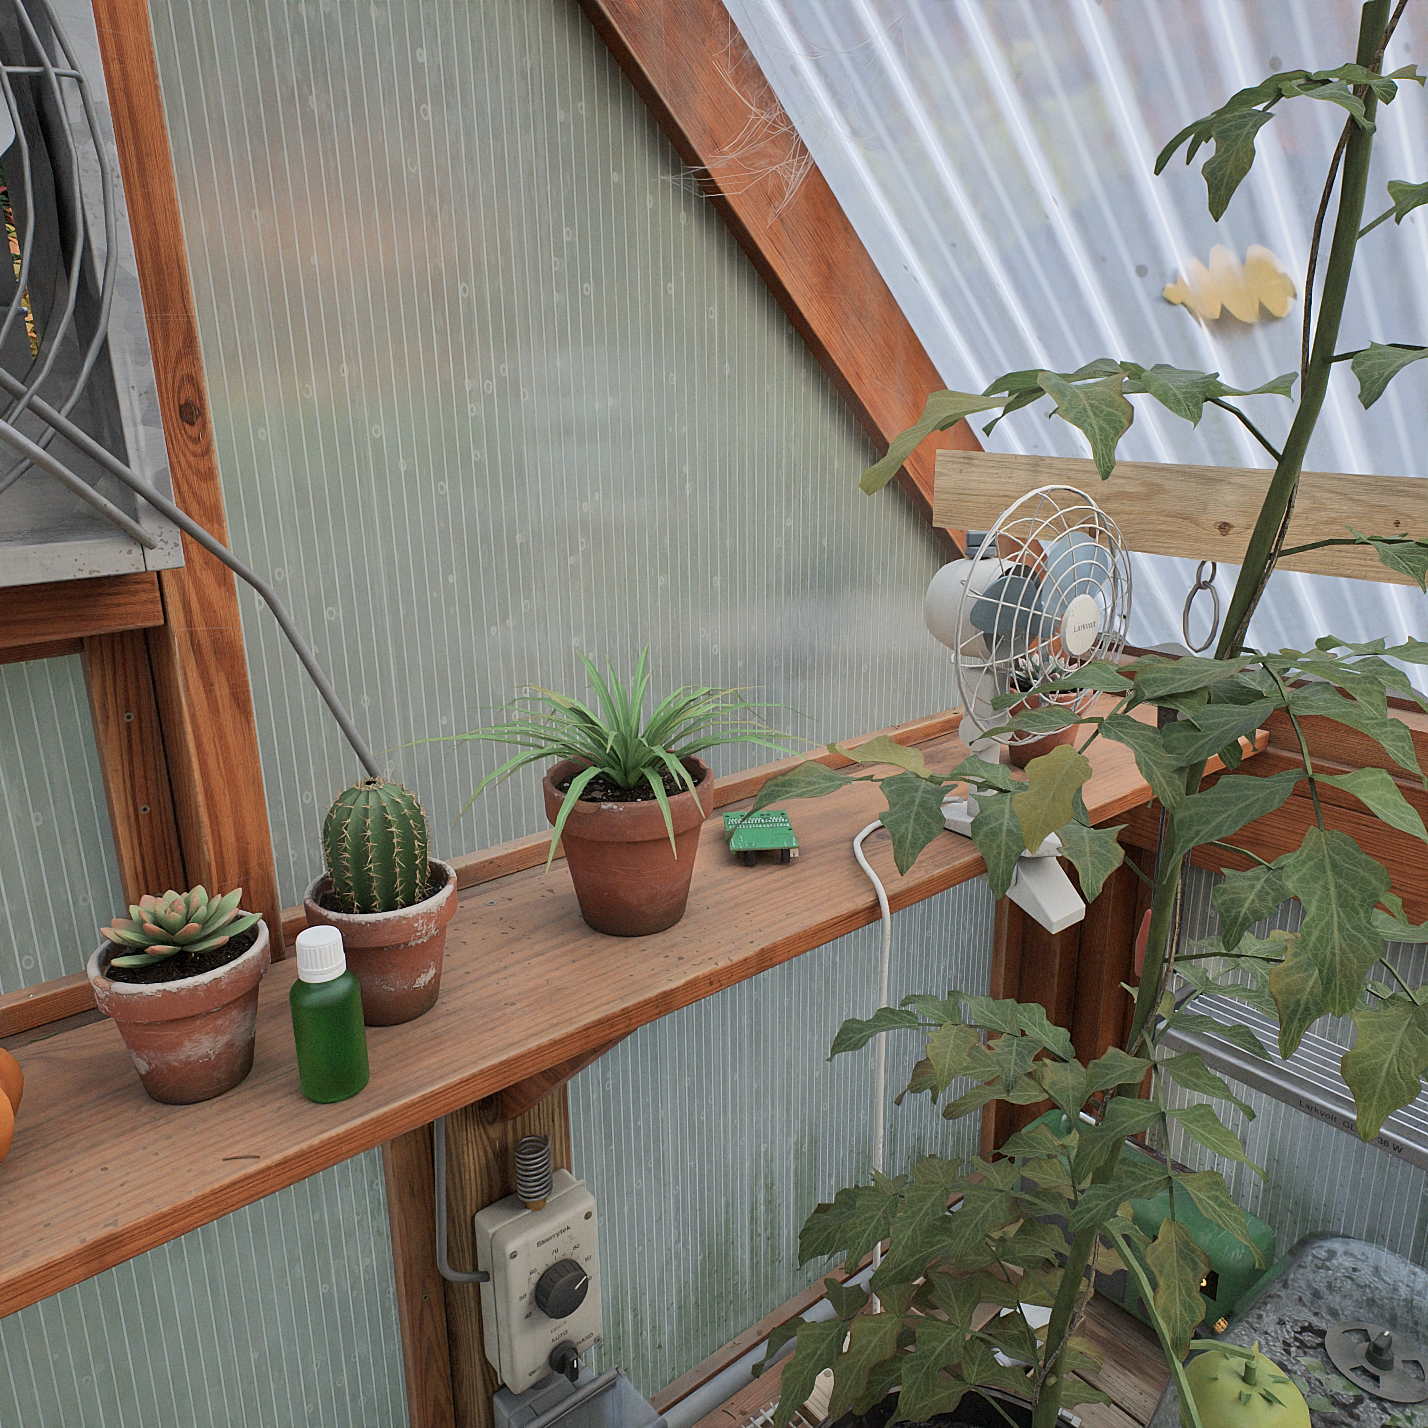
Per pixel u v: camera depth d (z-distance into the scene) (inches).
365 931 23.85
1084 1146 18.42
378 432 29.57
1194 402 13.21
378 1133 22.48
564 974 27.25
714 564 37.68
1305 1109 32.96
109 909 28.02
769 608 39.69
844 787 38.79
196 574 24.98
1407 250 27.94
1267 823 44.92
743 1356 43.36
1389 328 29.94
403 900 24.93
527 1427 33.70
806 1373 26.75
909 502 43.05
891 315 39.30
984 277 36.92
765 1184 46.64
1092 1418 43.92
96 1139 21.83
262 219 26.78
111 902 28.01
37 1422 29.84
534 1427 33.76
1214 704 14.68
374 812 24.11
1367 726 14.05
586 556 34.43
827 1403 44.54
